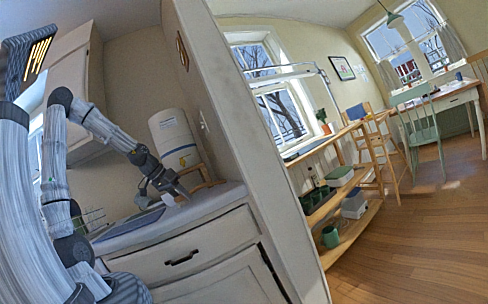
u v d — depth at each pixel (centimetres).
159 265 38.7
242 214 50.4
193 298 39.2
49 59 48.3
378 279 52.2
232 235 48.1
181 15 51.6
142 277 35.6
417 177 109.0
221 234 47.1
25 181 7.6
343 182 102.5
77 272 13.2
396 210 96.3
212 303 40.6
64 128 24.5
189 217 44.2
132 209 89.1
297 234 51.5
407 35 128.3
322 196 101.1
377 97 217.2
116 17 80.8
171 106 109.7
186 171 74.3
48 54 47.3
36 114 60.8
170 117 75.1
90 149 76.9
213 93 50.2
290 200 52.8
